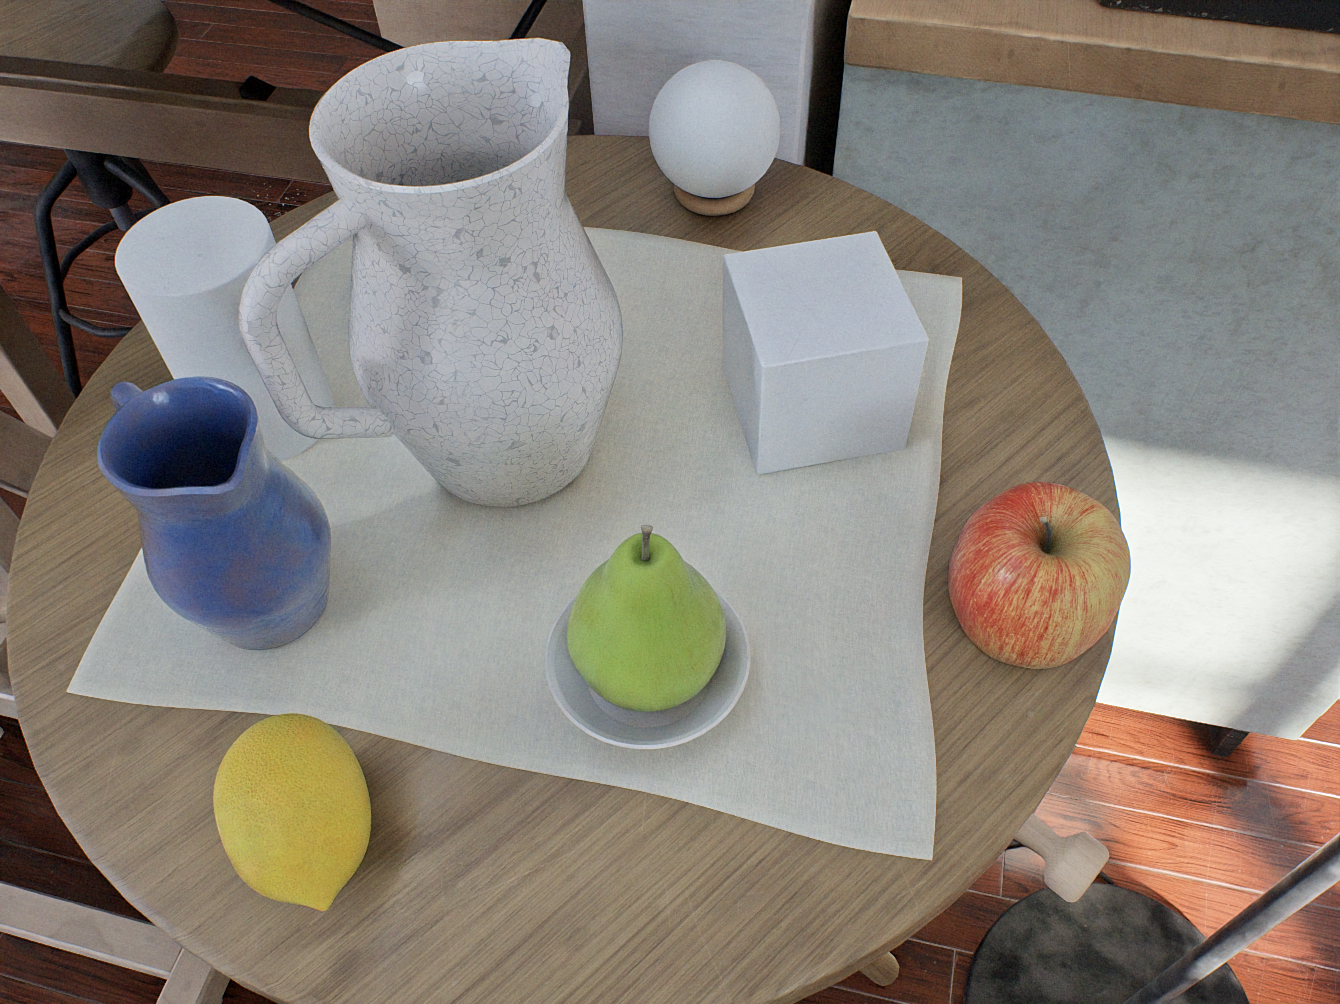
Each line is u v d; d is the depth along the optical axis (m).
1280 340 0.825
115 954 1.153
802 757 0.477
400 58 0.453
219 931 0.439
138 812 0.469
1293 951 1.179
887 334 0.517
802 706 0.491
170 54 1.350
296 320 0.545
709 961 0.428
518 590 0.532
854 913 0.438
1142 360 0.872
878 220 0.691
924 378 0.608
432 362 0.461
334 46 2.299
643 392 0.607
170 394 0.449
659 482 0.569
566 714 0.469
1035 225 0.798
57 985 1.187
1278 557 1.014
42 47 1.351
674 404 0.601
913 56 0.703
